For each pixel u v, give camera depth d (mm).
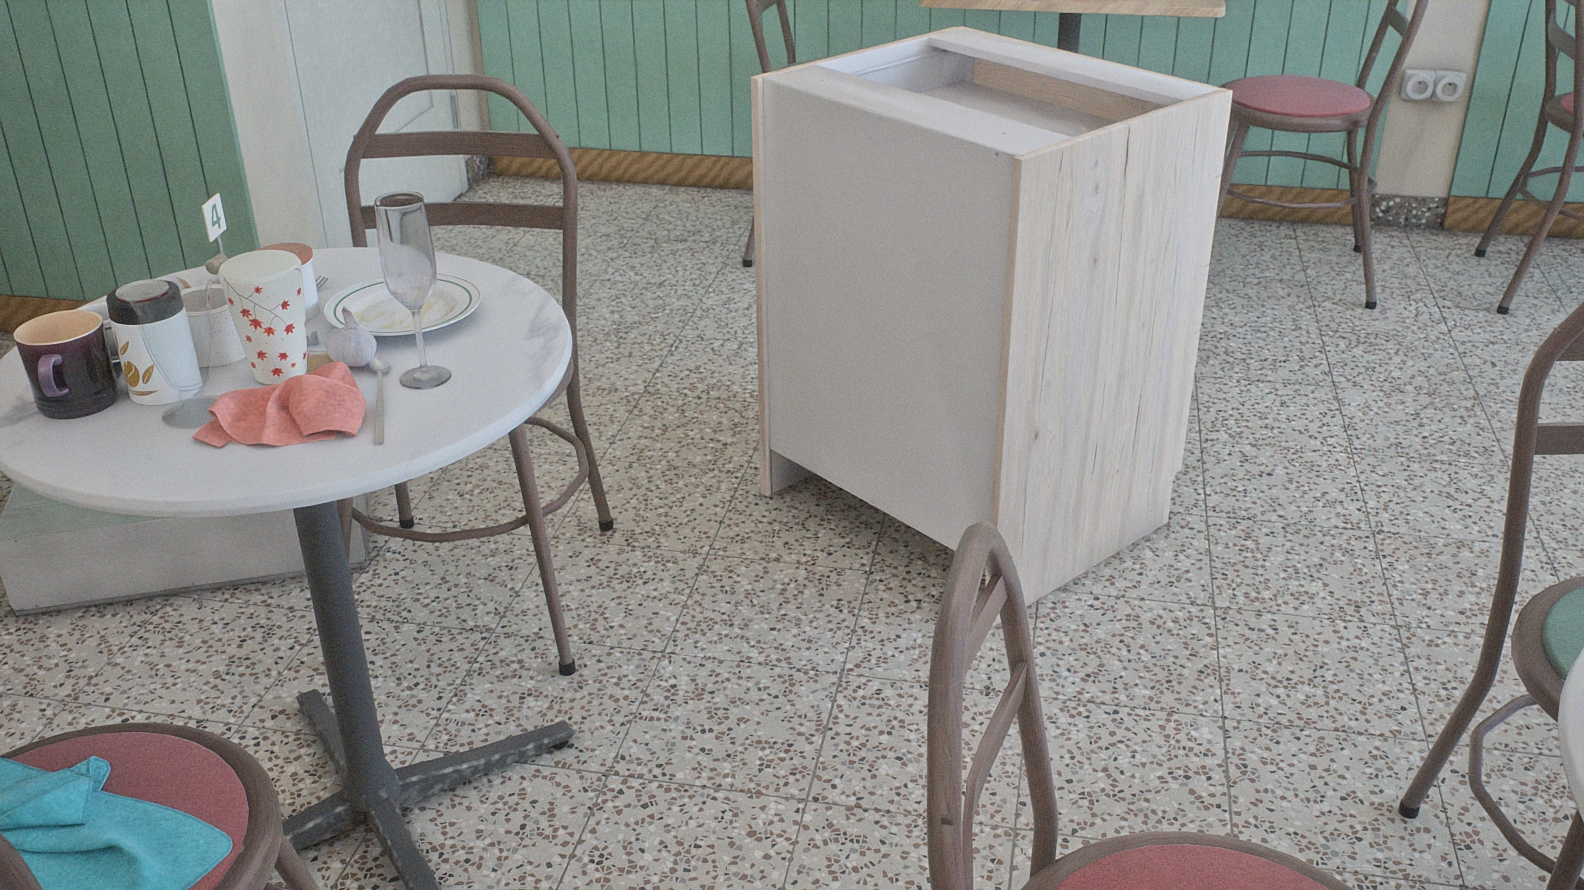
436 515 2833
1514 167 3953
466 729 2285
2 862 1082
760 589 2605
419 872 1973
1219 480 2913
